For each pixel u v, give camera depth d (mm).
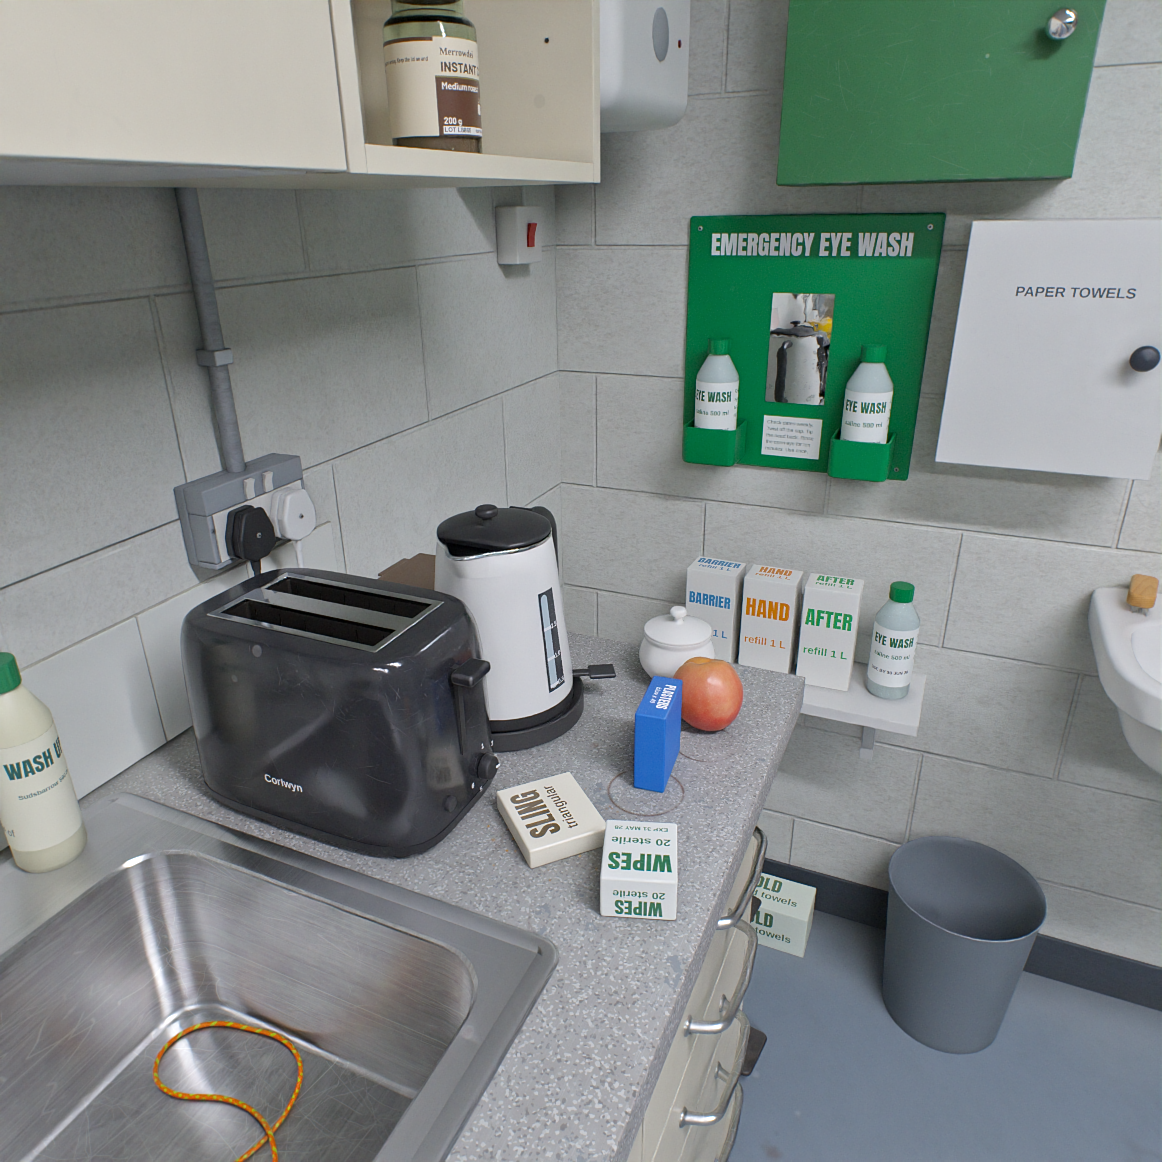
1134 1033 1582
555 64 859
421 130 783
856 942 1787
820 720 1700
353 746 701
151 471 847
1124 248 1111
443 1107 536
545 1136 521
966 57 1092
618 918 679
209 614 761
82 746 817
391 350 1168
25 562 744
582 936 663
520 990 614
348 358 1090
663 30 1112
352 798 724
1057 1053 1547
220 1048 770
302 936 726
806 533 1569
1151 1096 1470
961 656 1535
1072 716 1493
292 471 968
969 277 1195
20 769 690
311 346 1025
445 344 1285
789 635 1523
